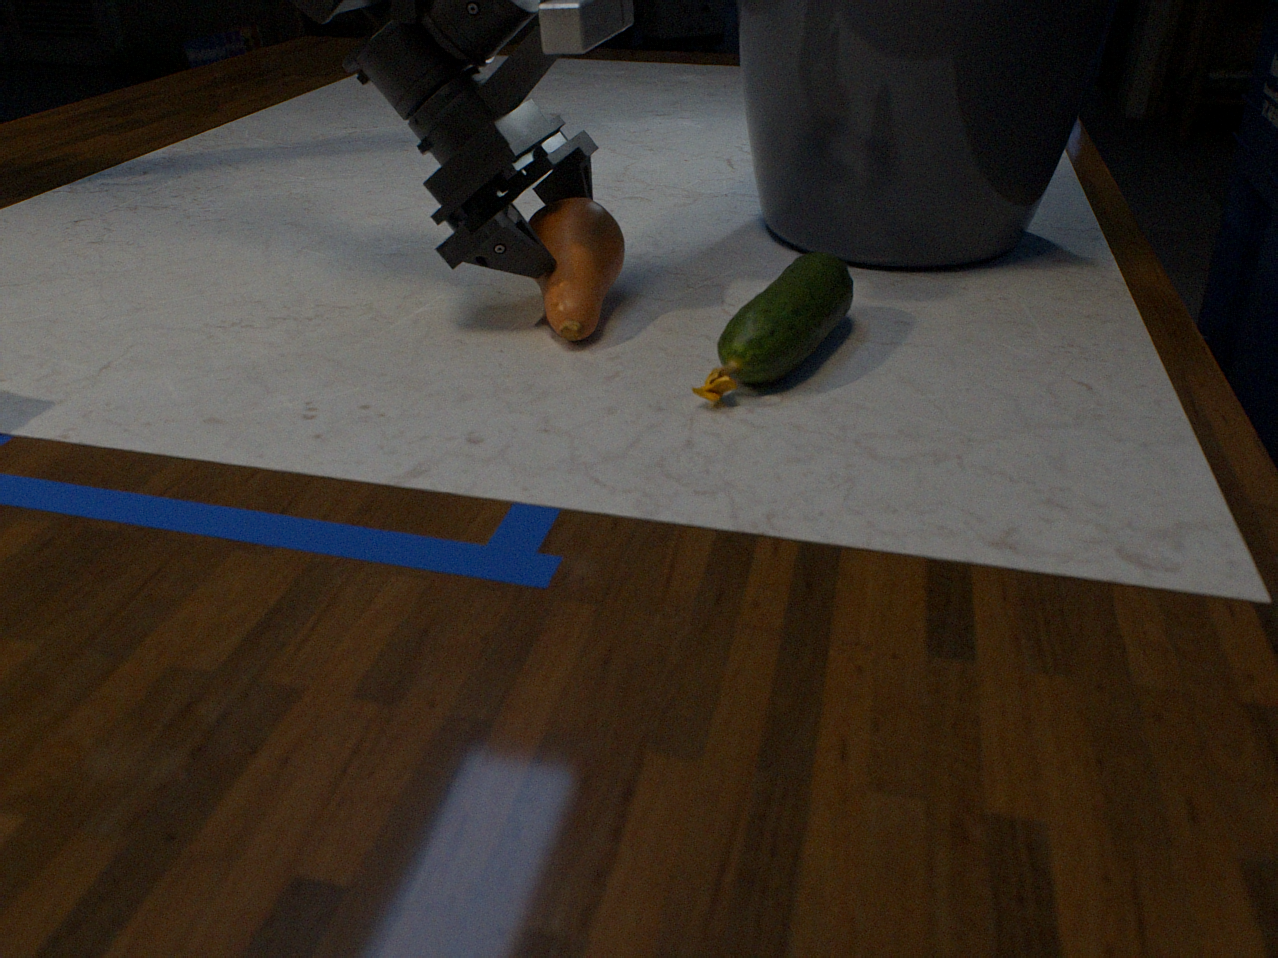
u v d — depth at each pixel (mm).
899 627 411
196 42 3754
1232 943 292
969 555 450
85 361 619
